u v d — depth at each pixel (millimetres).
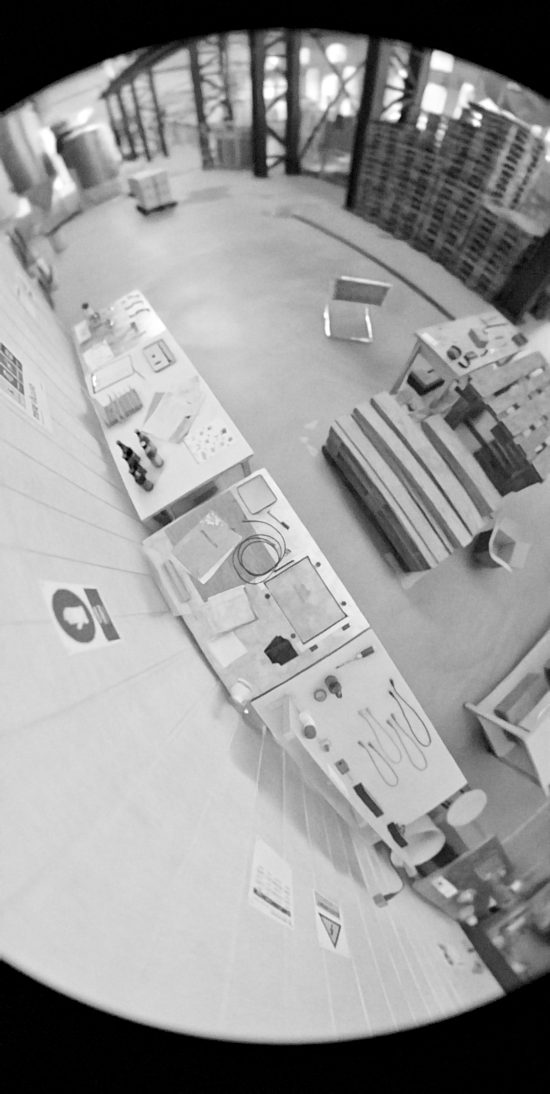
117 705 600
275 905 391
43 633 507
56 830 219
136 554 1352
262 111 1956
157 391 1656
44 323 1373
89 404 1801
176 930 181
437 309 2891
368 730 1269
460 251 2696
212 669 1392
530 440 1510
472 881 969
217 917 264
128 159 3475
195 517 1473
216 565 1426
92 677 582
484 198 1672
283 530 1466
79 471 1154
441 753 1230
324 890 587
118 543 1210
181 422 1602
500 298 3062
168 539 1451
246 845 571
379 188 2657
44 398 1045
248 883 425
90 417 1692
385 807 1165
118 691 646
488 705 1835
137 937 124
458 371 1636
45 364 1194
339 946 305
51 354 1355
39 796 244
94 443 1545
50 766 310
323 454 2401
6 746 259
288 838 761
